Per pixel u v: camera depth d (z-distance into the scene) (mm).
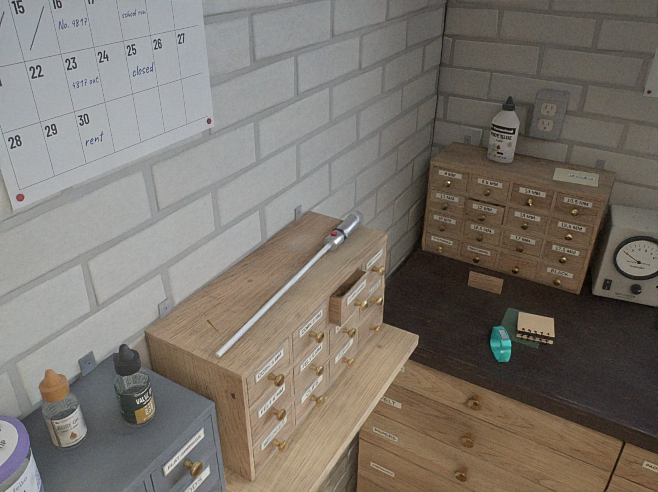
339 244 940
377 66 1175
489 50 1411
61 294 631
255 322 777
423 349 1214
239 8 759
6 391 602
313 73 962
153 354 775
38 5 520
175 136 716
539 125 1382
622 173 1376
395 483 1513
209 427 654
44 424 620
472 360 1184
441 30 1439
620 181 1389
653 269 1291
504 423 1223
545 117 1367
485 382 1161
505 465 1276
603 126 1353
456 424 1299
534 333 1235
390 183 1407
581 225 1312
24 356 613
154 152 697
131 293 726
